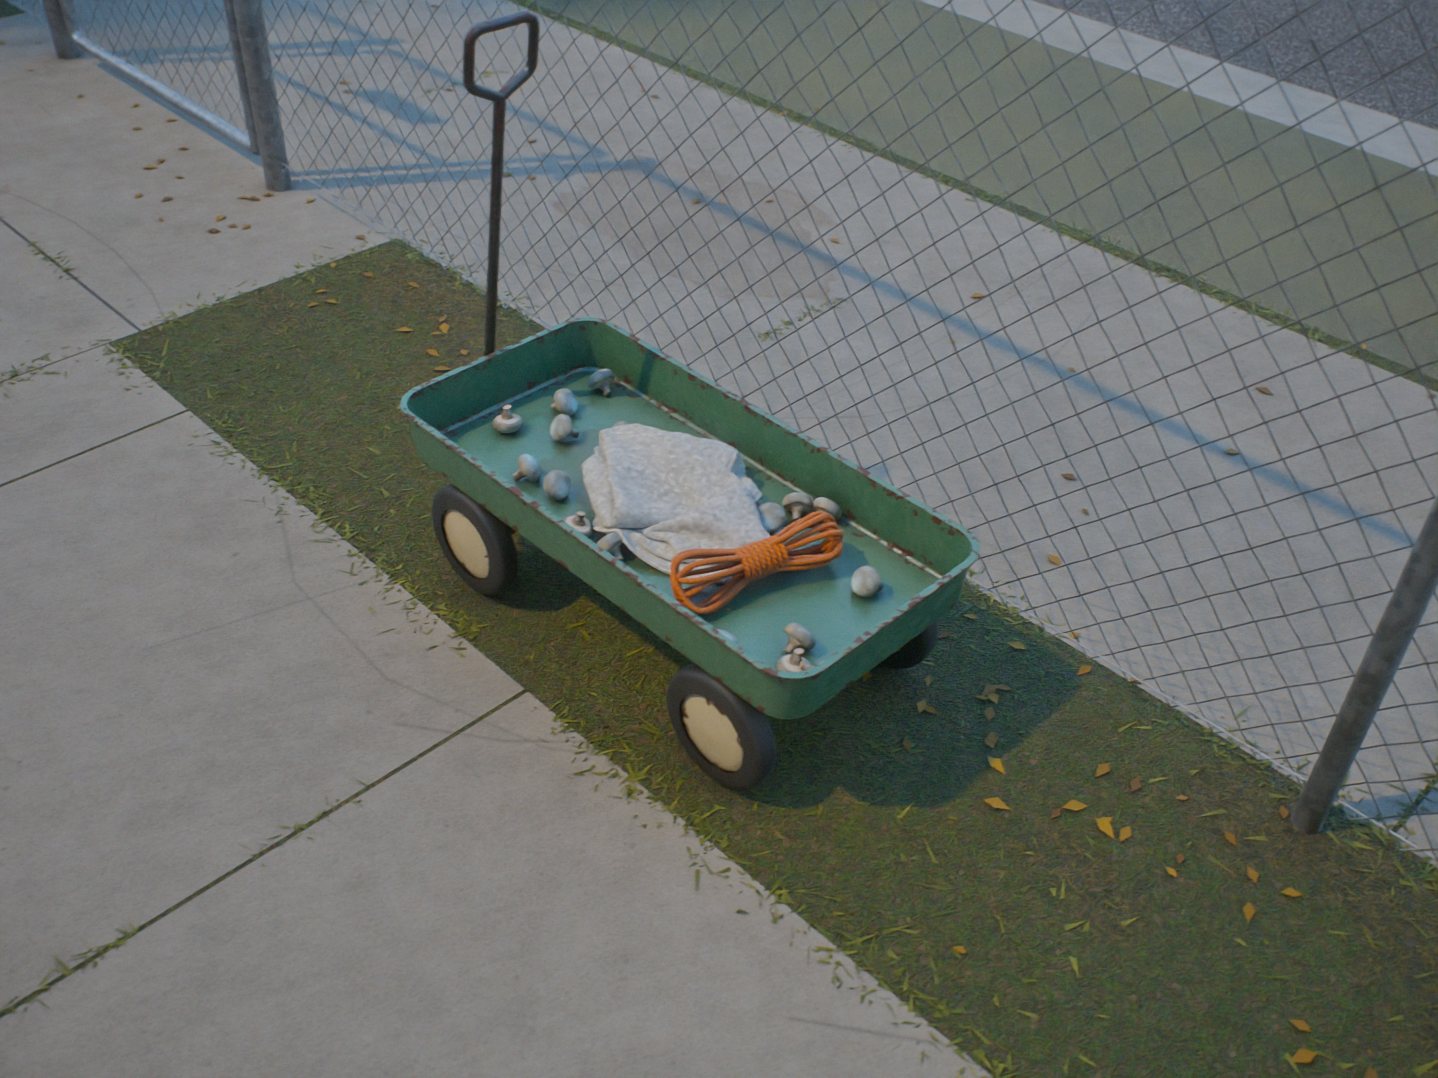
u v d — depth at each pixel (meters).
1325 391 2.832
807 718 2.072
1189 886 1.862
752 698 1.795
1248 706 2.122
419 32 4.189
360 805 1.911
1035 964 1.759
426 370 2.760
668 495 2.068
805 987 1.719
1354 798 1.993
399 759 1.978
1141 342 2.953
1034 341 2.938
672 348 2.859
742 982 1.721
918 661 2.092
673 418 2.305
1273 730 2.090
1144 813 1.957
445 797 1.928
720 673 1.824
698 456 2.080
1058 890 1.849
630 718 2.058
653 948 1.754
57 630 2.151
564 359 2.378
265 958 1.721
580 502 2.121
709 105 3.846
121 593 2.222
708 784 1.966
